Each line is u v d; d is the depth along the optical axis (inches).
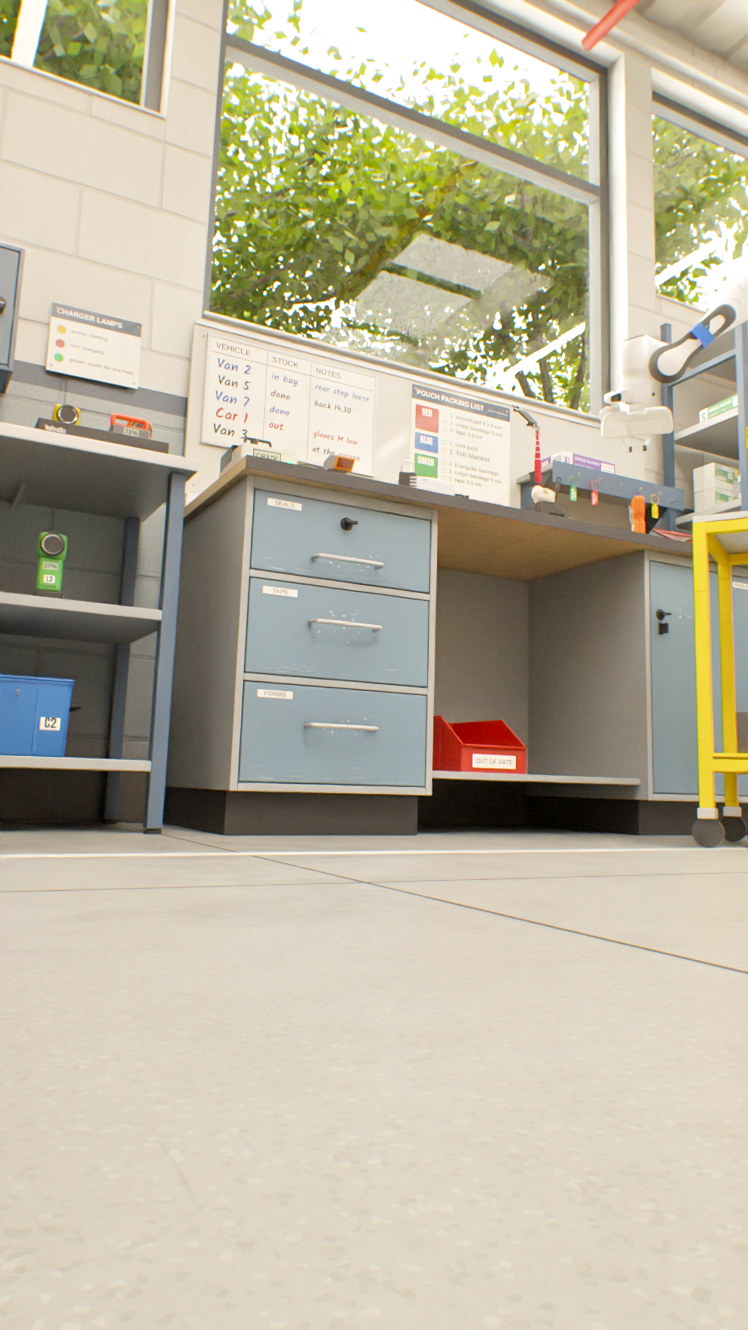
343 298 306.81
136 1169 12.13
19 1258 9.83
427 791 90.67
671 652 108.52
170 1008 20.59
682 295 354.88
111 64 251.96
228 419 109.41
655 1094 15.75
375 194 274.35
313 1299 9.22
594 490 124.78
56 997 21.29
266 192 332.57
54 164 105.37
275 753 83.78
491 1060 17.41
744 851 82.00
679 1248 10.47
